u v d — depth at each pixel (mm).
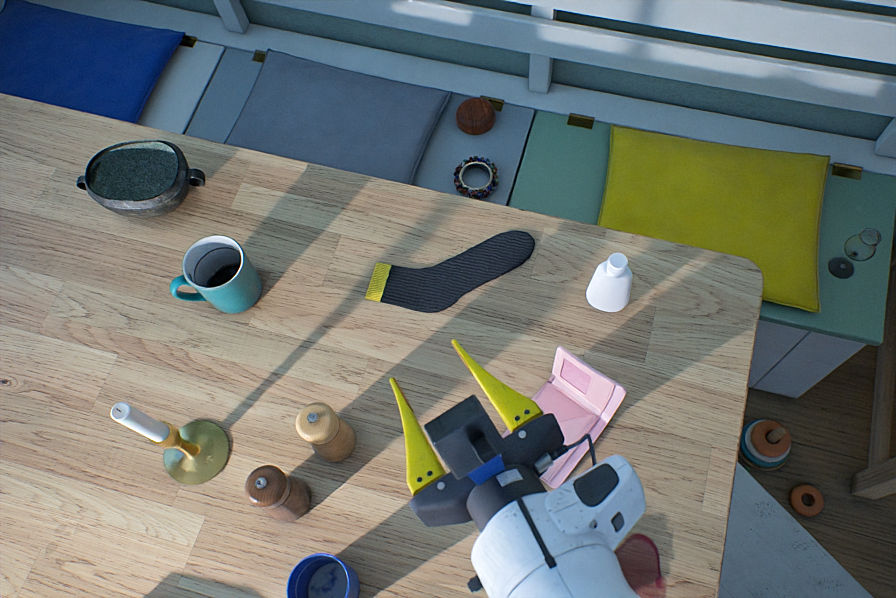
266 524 975
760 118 1522
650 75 1494
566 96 1559
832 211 1428
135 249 1139
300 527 972
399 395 660
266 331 1078
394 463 997
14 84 1582
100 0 1716
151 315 1096
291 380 1048
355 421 1021
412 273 1097
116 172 1152
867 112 1351
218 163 1190
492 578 514
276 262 1119
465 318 1070
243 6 1646
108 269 1128
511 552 506
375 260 1112
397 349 1057
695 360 1030
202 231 1145
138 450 1021
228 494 992
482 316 1070
